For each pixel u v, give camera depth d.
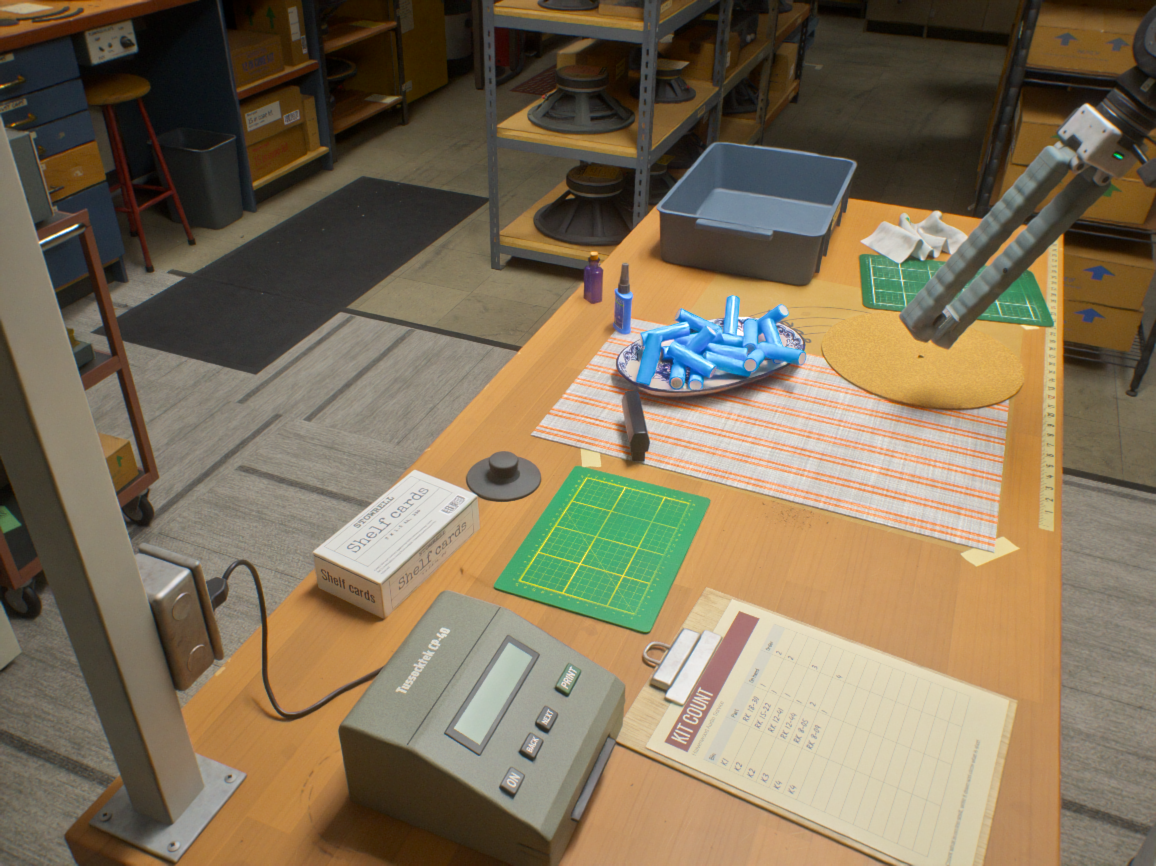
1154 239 4.102
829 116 5.449
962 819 0.832
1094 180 1.172
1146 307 3.578
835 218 1.793
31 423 0.591
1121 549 2.460
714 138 4.053
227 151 3.900
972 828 0.825
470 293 3.561
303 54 4.252
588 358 1.470
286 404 2.930
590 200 3.663
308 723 0.906
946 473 1.244
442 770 0.757
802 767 0.872
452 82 5.863
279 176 4.234
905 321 1.293
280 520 2.487
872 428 1.326
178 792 0.809
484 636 0.857
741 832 0.823
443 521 1.071
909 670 0.968
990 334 1.557
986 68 6.395
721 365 1.390
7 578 2.064
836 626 1.022
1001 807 0.848
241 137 3.962
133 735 0.753
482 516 1.159
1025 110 2.907
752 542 1.130
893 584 1.076
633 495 1.193
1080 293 3.012
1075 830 1.804
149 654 0.736
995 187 3.083
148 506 2.413
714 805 0.844
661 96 3.743
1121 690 2.082
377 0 5.005
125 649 0.711
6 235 0.545
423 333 3.307
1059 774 0.878
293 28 4.153
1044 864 0.804
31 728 1.944
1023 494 1.215
